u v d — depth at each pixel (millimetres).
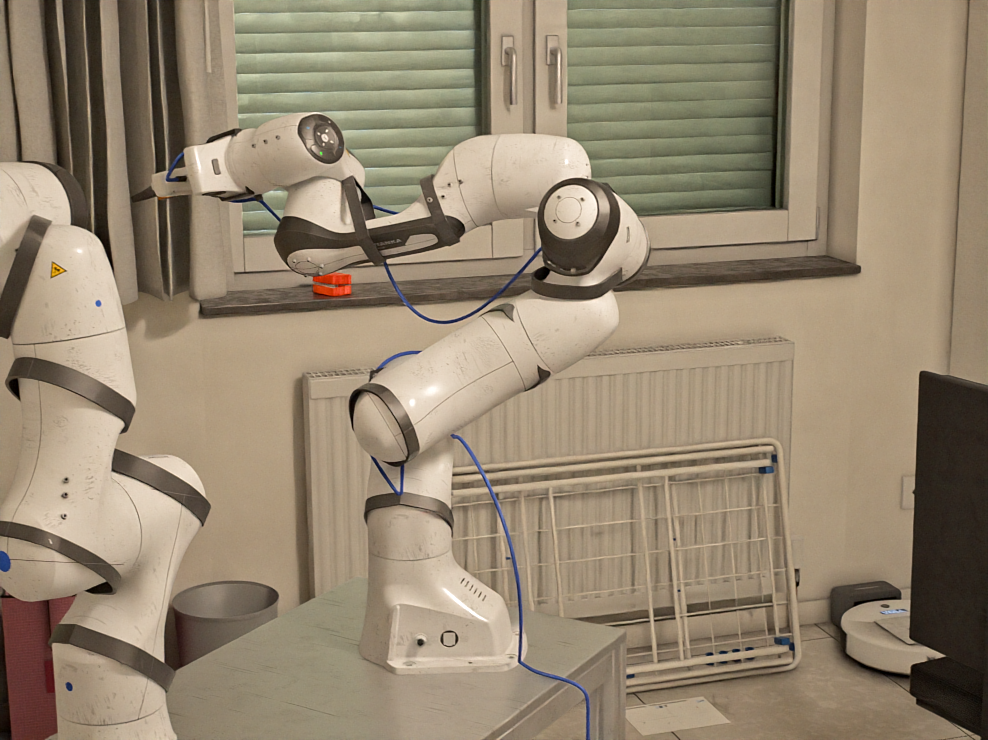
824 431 4194
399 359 2193
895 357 4212
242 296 3738
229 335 3680
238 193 2239
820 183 4214
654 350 3930
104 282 1638
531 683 2127
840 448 4218
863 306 4153
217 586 3745
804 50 4102
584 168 2136
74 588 1619
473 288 3817
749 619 4227
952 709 2792
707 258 4161
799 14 4078
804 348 4127
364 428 2061
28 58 3256
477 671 2163
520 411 3822
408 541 2158
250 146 2200
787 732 3664
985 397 2598
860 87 4041
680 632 3874
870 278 4143
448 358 2095
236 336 3686
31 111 3276
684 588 3942
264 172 2196
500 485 3848
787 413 4036
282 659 2209
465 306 3834
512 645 2224
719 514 4036
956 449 2668
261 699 2085
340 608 2389
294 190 2237
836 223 4200
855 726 3691
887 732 3660
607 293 2089
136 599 1700
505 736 2027
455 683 2128
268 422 3749
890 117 4067
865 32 4000
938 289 4209
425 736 1978
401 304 3786
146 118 3339
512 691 2103
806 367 4140
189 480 1742
